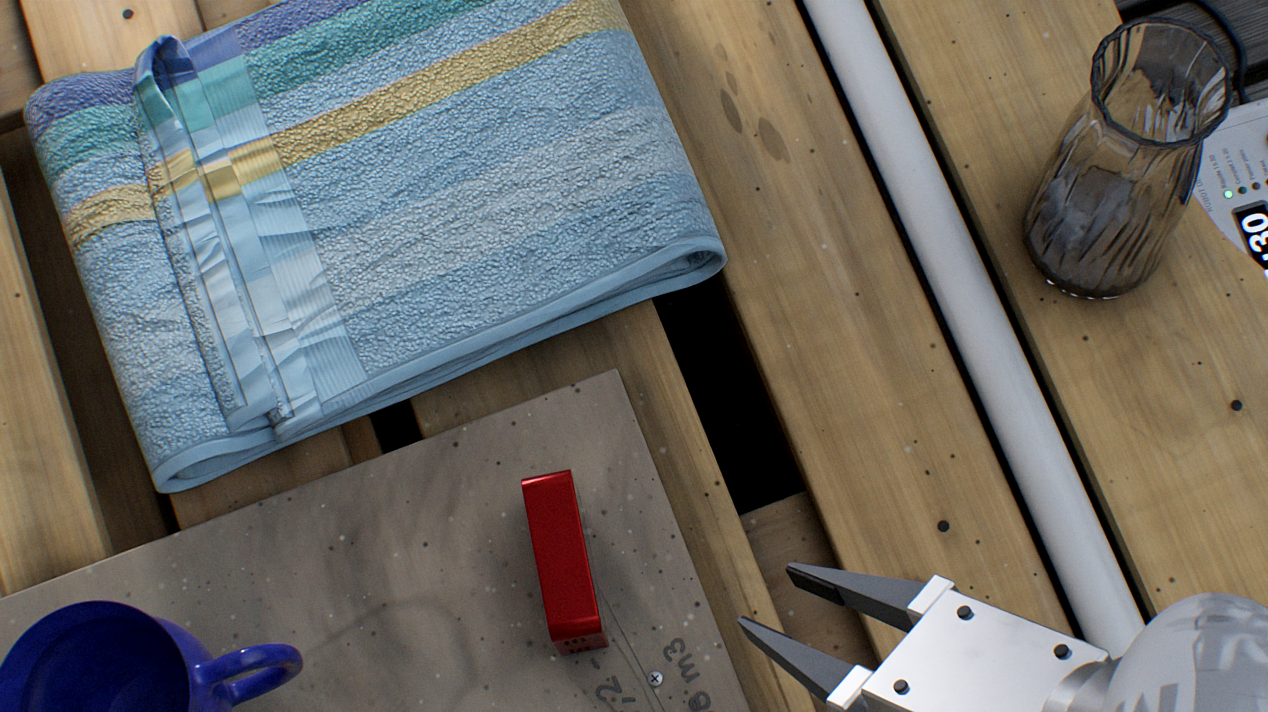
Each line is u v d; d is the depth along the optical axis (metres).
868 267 1.151
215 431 1.102
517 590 1.092
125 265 1.124
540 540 1.037
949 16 1.192
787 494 1.409
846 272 1.150
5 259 1.177
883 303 1.144
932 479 1.114
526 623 1.087
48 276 1.327
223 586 1.100
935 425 1.123
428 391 1.142
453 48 1.167
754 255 1.156
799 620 1.118
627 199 1.129
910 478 1.115
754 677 1.088
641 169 1.131
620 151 1.136
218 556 1.105
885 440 1.122
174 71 1.164
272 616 1.094
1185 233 1.148
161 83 1.165
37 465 1.140
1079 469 1.127
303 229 1.140
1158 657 0.705
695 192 1.135
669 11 1.202
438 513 1.106
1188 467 1.109
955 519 1.107
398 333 1.120
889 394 1.129
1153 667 0.702
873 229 1.157
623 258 1.123
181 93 1.159
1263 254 1.778
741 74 1.188
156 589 1.101
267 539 1.106
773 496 1.409
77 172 1.142
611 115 1.141
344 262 1.133
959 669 0.835
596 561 1.095
